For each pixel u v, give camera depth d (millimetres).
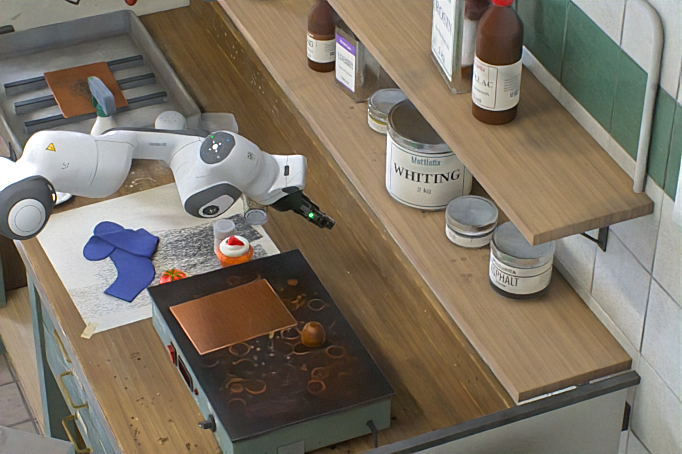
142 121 4195
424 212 3173
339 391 3338
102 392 3480
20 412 4746
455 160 3124
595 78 2781
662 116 2623
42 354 4148
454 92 2919
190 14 4580
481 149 2800
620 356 2885
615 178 2745
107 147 3303
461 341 3475
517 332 2926
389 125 3133
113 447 3412
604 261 2894
